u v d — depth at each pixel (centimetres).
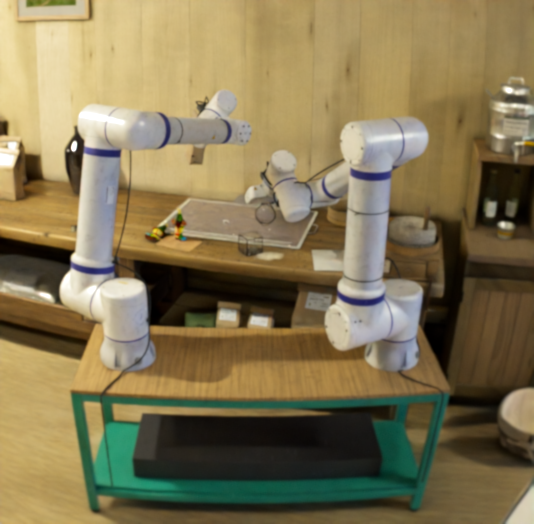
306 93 316.2
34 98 367.2
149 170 354.4
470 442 247.5
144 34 335.5
